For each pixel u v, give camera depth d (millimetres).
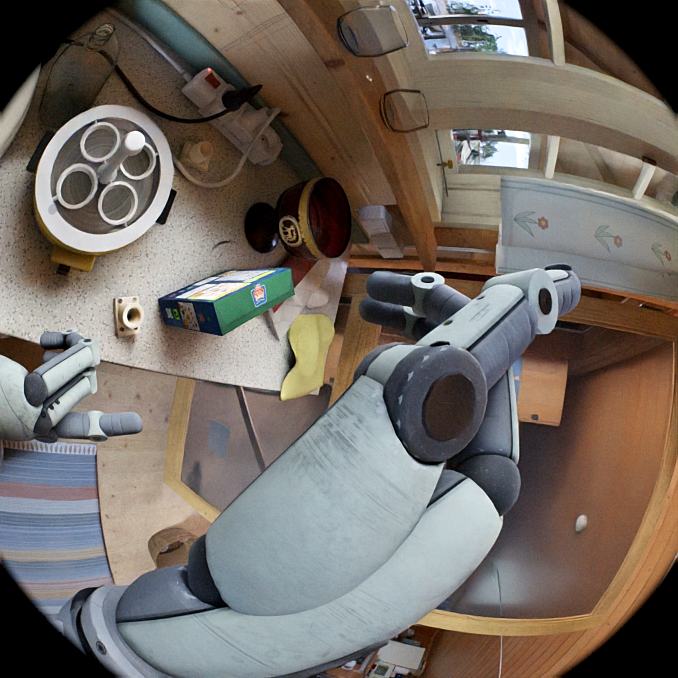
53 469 609
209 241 372
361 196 577
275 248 504
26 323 156
